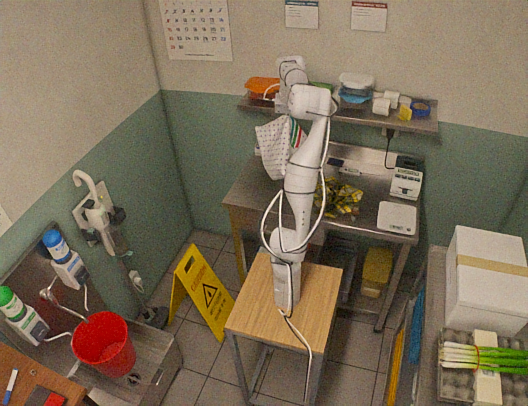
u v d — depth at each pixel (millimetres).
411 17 1401
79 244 1692
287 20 1589
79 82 1488
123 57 1720
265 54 1746
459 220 1989
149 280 2375
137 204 2103
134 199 2066
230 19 1678
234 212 1822
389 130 1716
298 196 1030
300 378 1951
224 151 2252
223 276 2512
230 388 1931
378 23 1462
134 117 1916
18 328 1253
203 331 2207
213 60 1855
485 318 1109
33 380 1134
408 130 1505
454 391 984
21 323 1258
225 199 1787
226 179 2404
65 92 1426
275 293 1246
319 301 1301
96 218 1590
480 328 1153
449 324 1193
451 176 1830
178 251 2697
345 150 1933
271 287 1360
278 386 1925
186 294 2385
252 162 1999
